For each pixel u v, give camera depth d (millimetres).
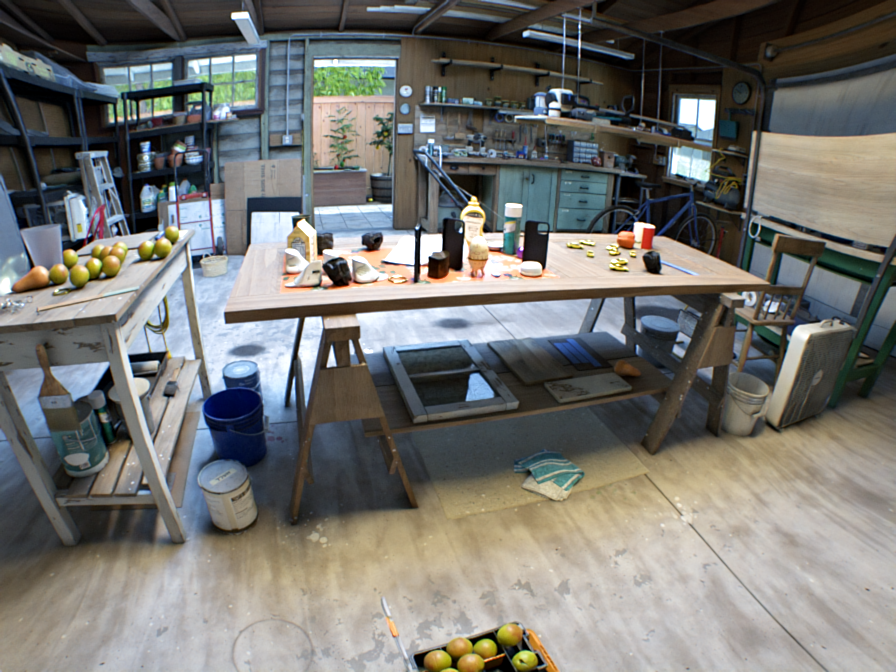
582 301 3532
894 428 1932
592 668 986
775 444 1848
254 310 1178
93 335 996
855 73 2834
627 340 2574
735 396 1888
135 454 1353
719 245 4187
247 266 1530
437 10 3779
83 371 2245
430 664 920
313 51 4496
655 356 2272
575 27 4222
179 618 1048
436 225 5078
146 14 3026
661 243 2165
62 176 3495
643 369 1989
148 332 2763
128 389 1067
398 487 1659
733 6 2592
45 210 2807
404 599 1216
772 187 2354
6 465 1493
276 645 1029
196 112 4242
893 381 2427
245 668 949
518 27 4112
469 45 4889
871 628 1037
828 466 1666
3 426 993
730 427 1943
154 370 1809
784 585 1150
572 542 1421
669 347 2500
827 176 1980
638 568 1297
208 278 3798
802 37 3189
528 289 1385
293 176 4145
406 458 1812
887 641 1013
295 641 1050
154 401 1653
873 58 2804
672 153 5169
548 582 1274
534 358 2018
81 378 2174
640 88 5547
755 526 1398
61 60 3707
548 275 1558
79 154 2980
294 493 1438
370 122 7713
